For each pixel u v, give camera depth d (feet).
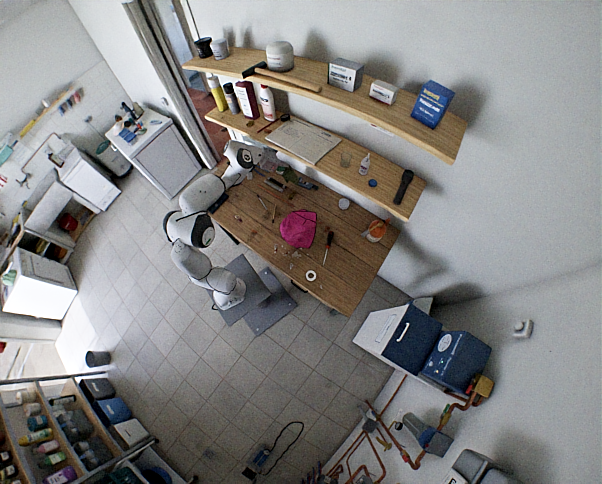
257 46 2.218
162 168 6.457
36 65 2.785
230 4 1.723
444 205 2.719
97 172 6.384
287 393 5.235
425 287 5.110
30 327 4.010
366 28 1.435
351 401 5.126
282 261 3.713
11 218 4.273
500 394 1.904
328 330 5.923
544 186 1.465
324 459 4.434
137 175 8.359
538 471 0.786
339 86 1.746
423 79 1.577
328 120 2.798
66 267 6.374
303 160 2.733
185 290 6.340
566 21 0.459
